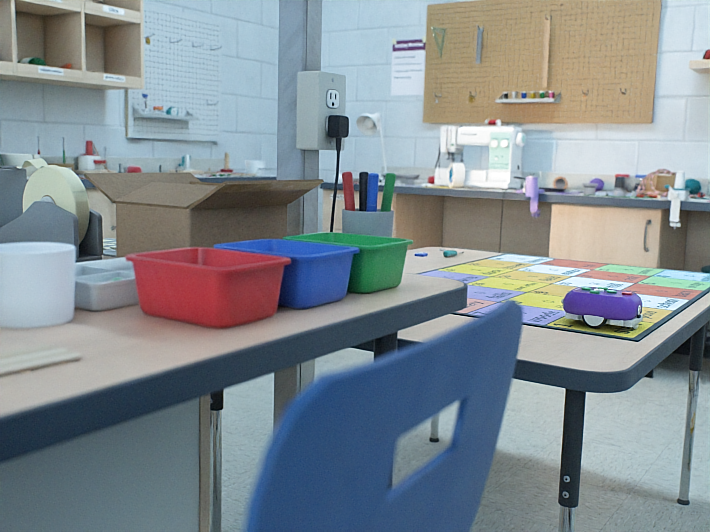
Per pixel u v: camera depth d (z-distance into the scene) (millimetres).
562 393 3028
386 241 1029
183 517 1068
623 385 1098
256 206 1094
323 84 1203
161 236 1019
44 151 3370
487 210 4095
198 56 4013
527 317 1428
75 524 919
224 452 2345
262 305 780
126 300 836
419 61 4304
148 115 3672
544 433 2582
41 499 877
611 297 1332
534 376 1129
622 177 3490
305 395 377
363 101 4533
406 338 1252
